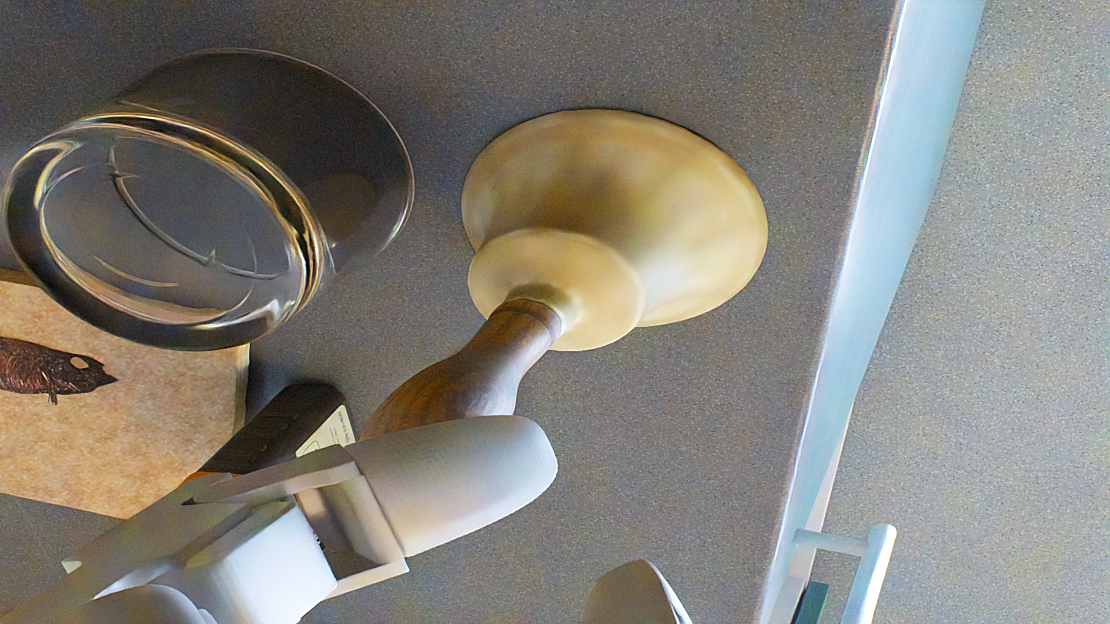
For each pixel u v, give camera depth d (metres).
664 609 0.244
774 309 0.465
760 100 0.429
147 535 0.260
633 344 0.486
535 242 0.409
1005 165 1.372
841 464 1.601
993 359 1.485
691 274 0.439
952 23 0.868
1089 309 1.429
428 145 0.465
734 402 0.488
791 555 0.825
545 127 0.443
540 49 0.437
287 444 0.496
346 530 0.285
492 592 0.564
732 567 0.527
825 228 0.446
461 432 0.282
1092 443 1.509
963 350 1.488
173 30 0.465
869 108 0.422
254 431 0.501
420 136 0.464
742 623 0.540
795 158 0.436
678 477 0.511
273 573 0.257
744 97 0.430
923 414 1.541
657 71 0.432
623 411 0.502
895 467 1.585
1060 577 1.609
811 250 0.451
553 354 0.496
